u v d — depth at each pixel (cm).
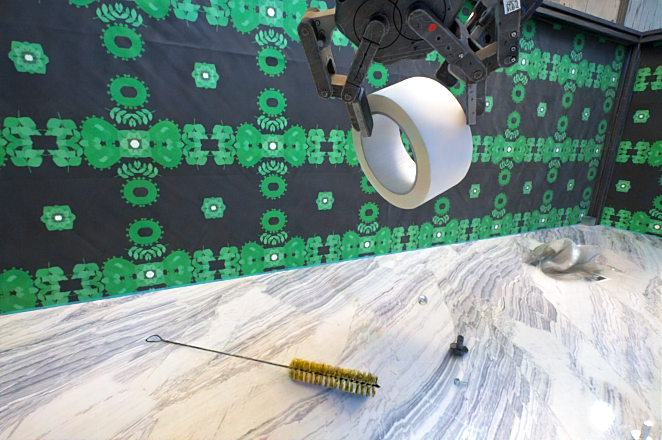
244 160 55.1
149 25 45.1
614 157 101.5
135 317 46.3
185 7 46.5
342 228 67.0
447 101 26.3
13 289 45.5
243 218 57.4
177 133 49.8
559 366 39.2
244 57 51.4
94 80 44.0
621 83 96.9
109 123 45.8
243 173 55.6
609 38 89.2
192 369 36.7
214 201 54.6
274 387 34.5
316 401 32.9
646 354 42.0
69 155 44.7
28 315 45.9
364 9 20.7
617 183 102.2
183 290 54.5
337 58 58.0
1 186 42.4
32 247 45.3
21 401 31.7
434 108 25.8
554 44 81.6
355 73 23.6
